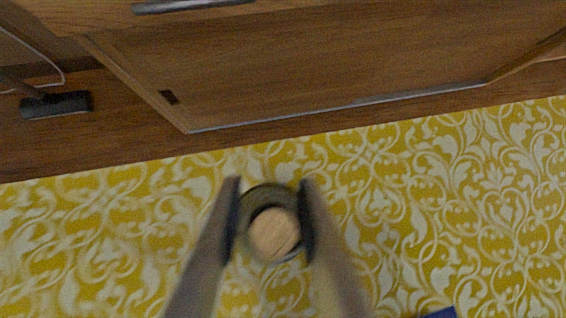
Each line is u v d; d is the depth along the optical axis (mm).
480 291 177
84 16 295
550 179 195
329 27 435
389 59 595
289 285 169
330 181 183
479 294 177
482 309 175
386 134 191
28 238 163
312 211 80
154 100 568
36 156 869
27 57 819
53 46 794
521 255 183
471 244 182
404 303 172
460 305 175
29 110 857
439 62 708
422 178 188
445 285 176
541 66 1068
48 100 836
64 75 922
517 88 1042
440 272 177
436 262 178
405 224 181
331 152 186
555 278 182
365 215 180
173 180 175
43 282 159
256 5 328
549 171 196
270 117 841
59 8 279
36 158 868
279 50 474
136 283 163
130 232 168
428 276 176
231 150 181
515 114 202
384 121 978
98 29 318
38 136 880
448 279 177
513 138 198
